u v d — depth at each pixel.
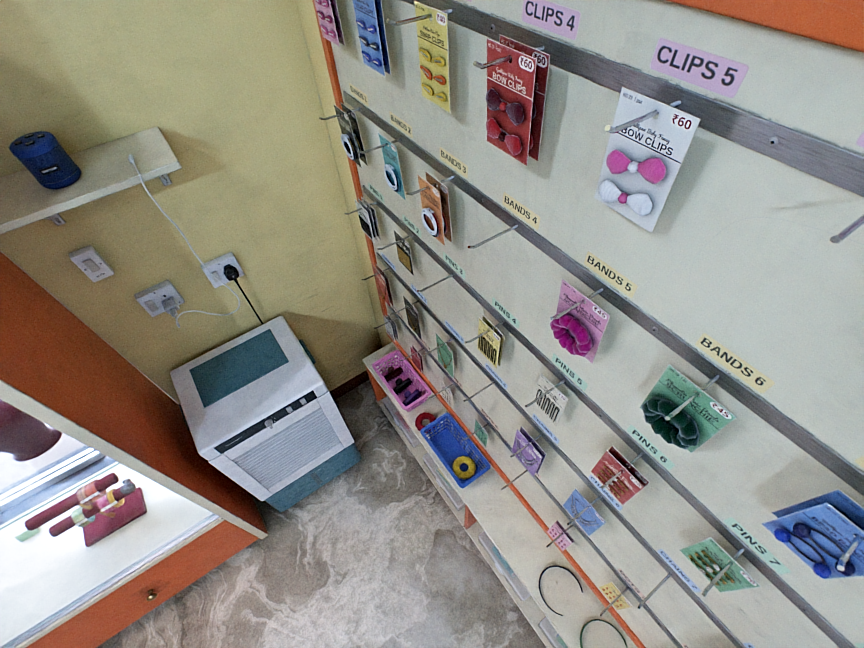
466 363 1.205
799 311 0.391
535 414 0.984
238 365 1.449
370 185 1.147
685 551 0.692
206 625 1.673
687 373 0.540
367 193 1.191
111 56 0.885
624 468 0.680
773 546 0.562
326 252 1.560
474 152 0.686
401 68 0.744
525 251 0.703
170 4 0.885
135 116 0.973
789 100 0.323
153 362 1.438
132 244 1.151
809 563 0.466
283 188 1.298
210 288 1.378
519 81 0.468
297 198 1.348
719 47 0.343
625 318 0.584
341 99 1.021
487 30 0.534
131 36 0.882
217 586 1.753
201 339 1.490
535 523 1.406
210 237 1.266
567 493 1.055
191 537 1.451
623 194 0.443
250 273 1.429
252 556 1.814
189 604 1.720
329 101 1.139
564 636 1.221
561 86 0.487
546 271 0.681
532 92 0.461
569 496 0.963
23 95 0.848
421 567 1.752
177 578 1.590
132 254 1.168
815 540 0.439
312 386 1.387
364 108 0.939
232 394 1.385
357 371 2.196
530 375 0.908
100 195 0.863
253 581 1.757
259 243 1.375
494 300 0.877
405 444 2.079
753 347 0.446
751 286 0.417
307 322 1.743
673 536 0.751
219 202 1.213
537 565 1.332
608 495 0.878
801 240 0.361
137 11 0.863
